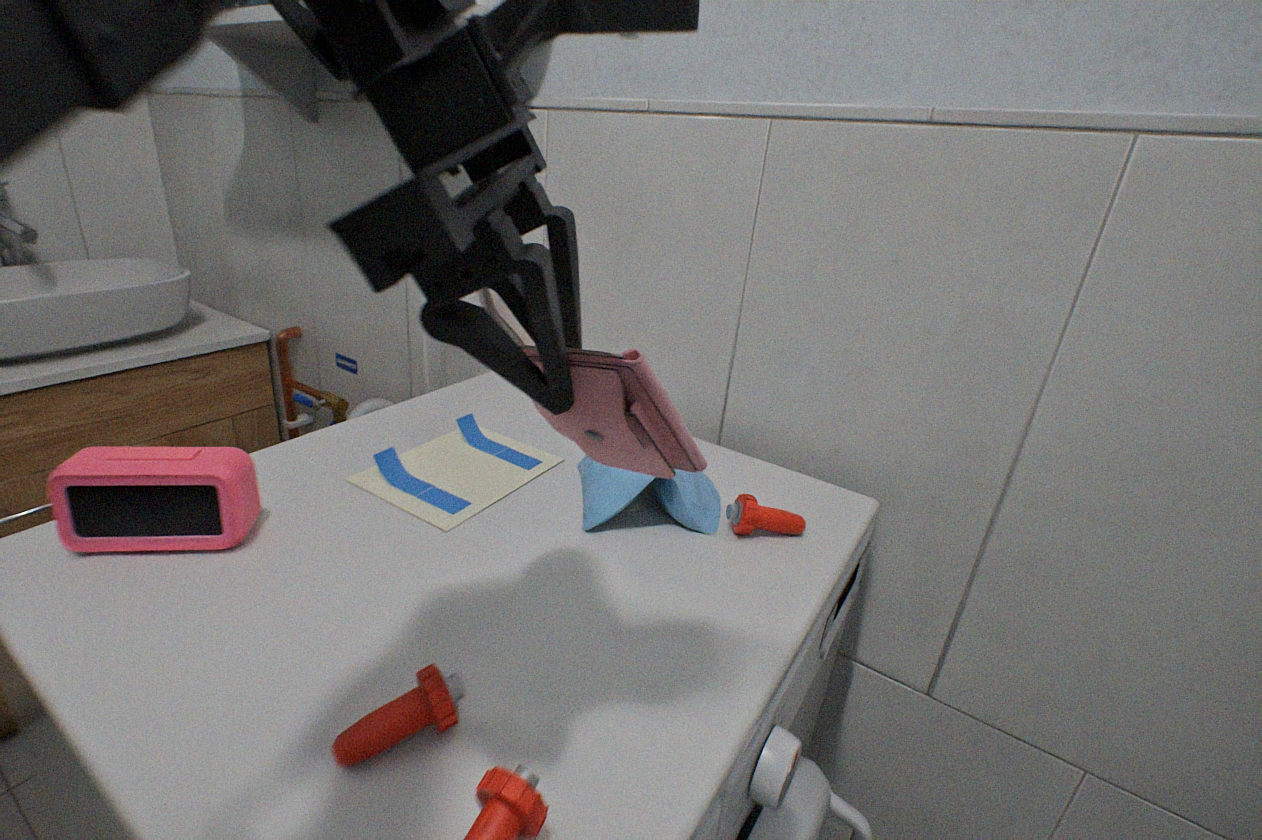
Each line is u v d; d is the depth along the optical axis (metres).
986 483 0.625
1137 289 0.517
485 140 0.201
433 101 0.223
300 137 1.127
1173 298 0.505
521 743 0.358
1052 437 0.581
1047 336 0.562
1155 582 0.566
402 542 0.525
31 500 1.115
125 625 0.420
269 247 1.295
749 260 0.705
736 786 0.382
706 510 0.573
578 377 0.270
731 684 0.408
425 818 0.316
